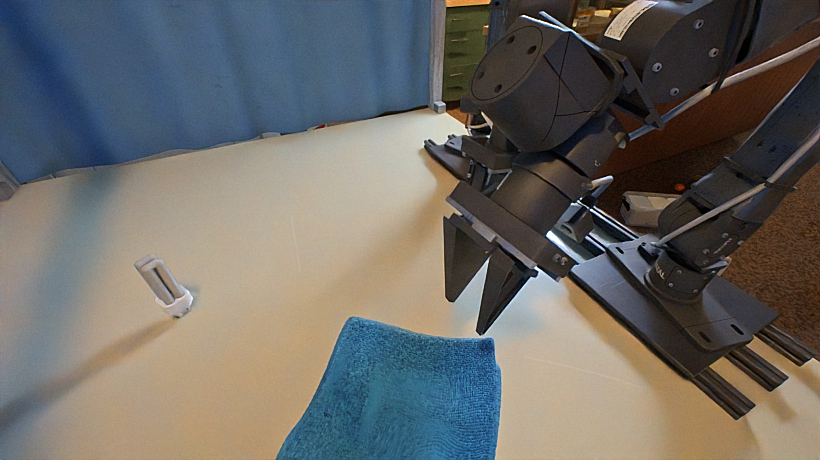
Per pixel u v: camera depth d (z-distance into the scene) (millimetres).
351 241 600
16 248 585
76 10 647
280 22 786
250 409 385
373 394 387
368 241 600
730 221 357
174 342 449
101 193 712
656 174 2487
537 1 340
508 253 266
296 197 702
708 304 452
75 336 455
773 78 2717
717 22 218
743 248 1889
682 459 348
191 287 520
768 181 330
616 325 469
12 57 642
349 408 375
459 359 419
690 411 384
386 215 657
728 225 361
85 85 706
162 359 430
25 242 597
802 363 419
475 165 457
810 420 377
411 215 657
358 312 485
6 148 704
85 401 391
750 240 1939
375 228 627
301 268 550
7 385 405
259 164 805
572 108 222
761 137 344
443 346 431
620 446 357
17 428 369
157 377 413
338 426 361
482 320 304
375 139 908
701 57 232
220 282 527
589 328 466
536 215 263
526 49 211
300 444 336
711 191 374
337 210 669
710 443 359
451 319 476
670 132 2494
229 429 369
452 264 315
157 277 424
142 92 768
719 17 216
